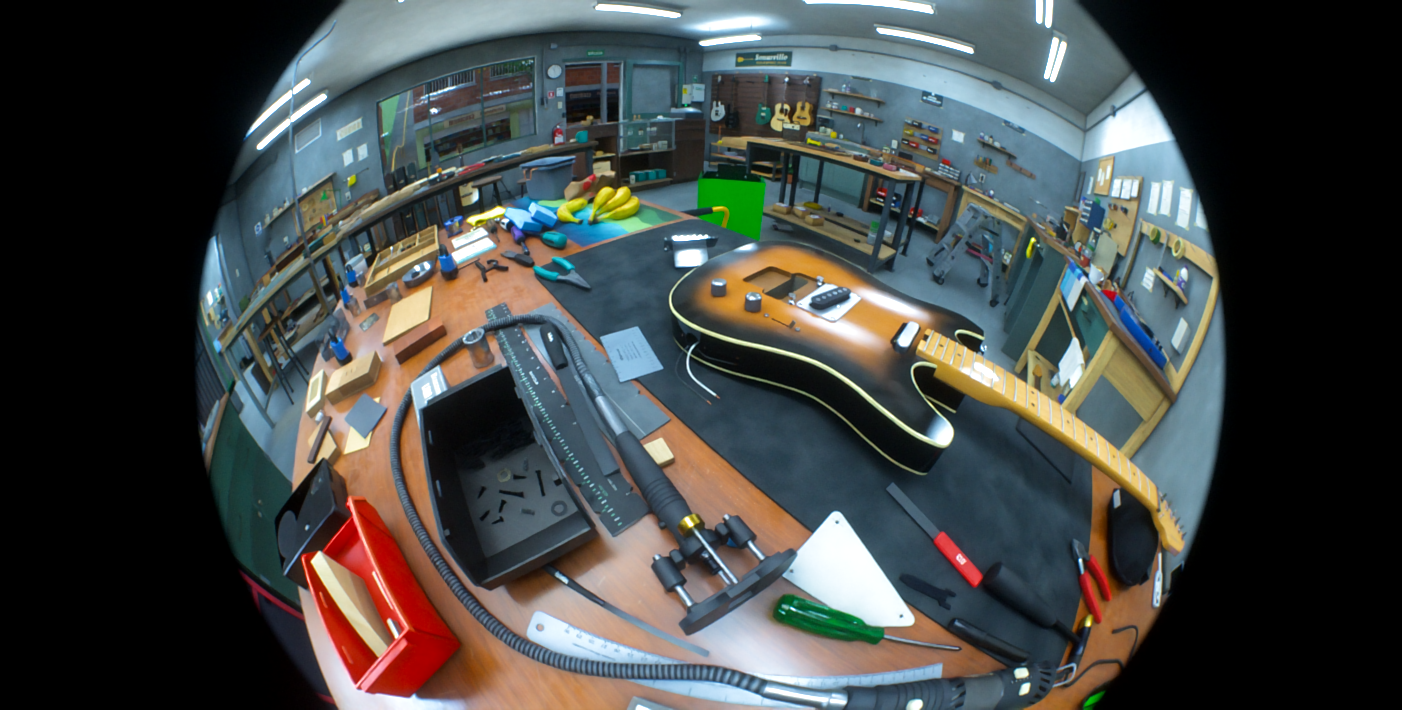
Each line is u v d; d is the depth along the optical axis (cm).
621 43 362.1
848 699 12.4
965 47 152.8
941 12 115.9
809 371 32.7
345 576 10.9
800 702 12.8
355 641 6.8
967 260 312.8
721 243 67.5
